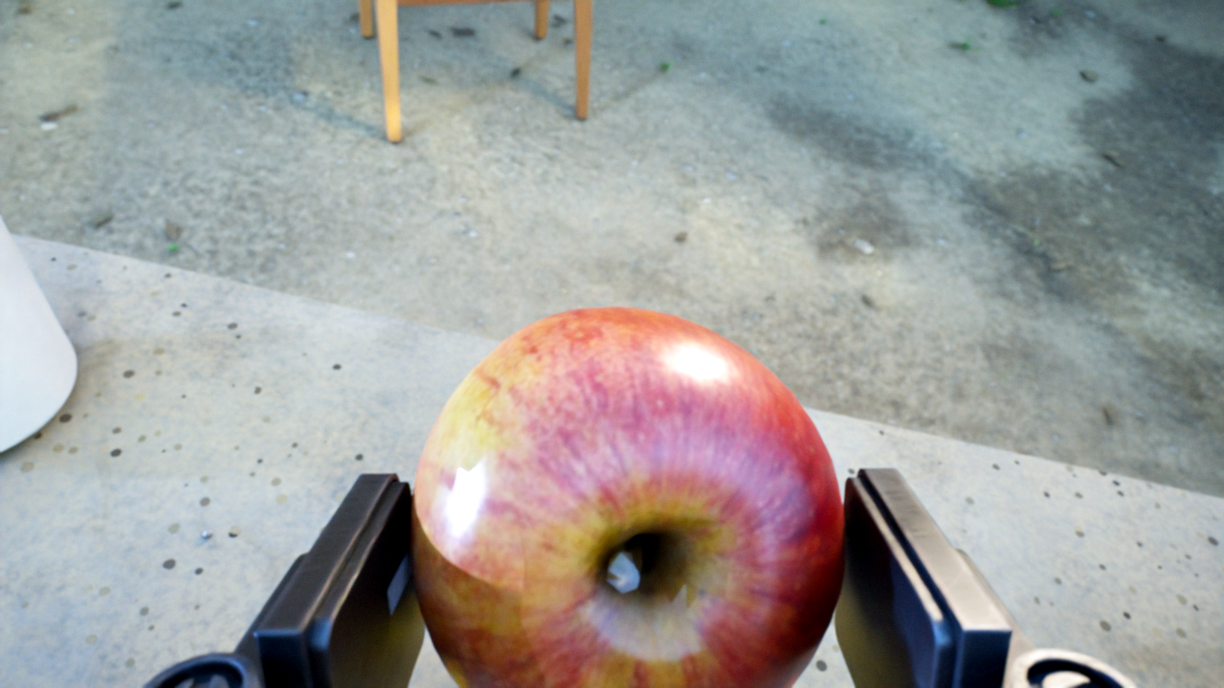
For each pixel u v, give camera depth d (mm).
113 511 265
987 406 1446
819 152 1925
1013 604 286
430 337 335
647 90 2008
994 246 1767
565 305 1473
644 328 113
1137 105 2317
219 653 87
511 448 100
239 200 1542
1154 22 2747
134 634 240
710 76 2097
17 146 1563
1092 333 1615
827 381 1436
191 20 1949
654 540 111
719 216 1709
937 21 2517
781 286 1584
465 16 2138
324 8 2070
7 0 1903
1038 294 1673
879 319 1558
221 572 256
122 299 325
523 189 1683
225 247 1455
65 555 253
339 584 96
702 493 101
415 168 1682
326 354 321
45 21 1864
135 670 234
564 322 117
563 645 98
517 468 99
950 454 330
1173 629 287
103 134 1624
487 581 98
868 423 336
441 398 313
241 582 255
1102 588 295
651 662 100
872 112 2085
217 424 291
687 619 102
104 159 1569
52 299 320
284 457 286
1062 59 2455
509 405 104
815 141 1954
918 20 2502
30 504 262
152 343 312
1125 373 1549
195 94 1748
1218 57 2620
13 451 274
